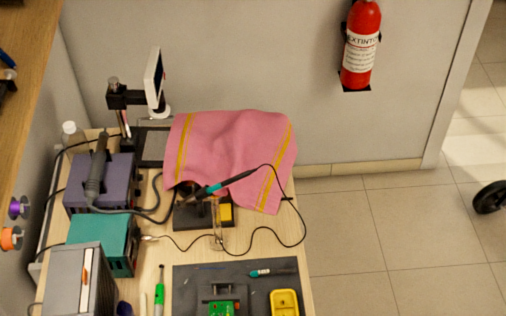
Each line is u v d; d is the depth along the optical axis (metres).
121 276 1.254
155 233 1.346
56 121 1.684
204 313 1.192
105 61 1.901
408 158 2.423
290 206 1.401
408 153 2.403
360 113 2.197
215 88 2.034
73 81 1.904
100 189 1.291
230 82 2.019
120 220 1.255
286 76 2.023
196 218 1.354
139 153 1.502
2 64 0.902
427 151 2.392
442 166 2.493
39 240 1.468
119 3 1.742
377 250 2.198
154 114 1.409
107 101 1.372
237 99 2.083
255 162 1.490
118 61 1.906
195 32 1.847
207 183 1.416
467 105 2.761
